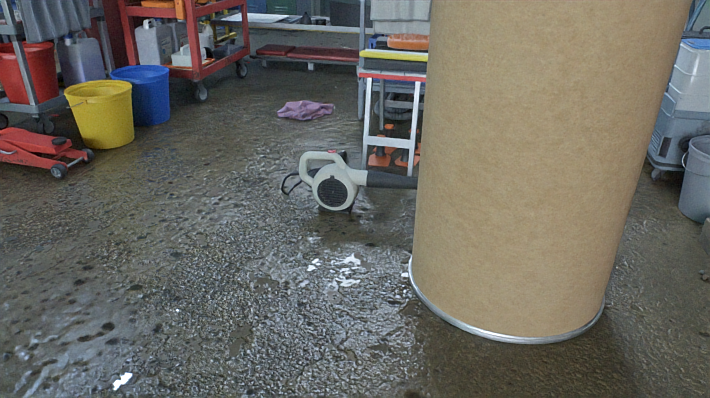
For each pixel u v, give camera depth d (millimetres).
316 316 1422
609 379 1237
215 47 3592
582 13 967
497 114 1106
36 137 2226
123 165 2291
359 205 1994
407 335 1361
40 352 1289
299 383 1214
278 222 1872
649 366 1277
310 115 2855
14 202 1977
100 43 3145
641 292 1535
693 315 1446
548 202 1152
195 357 1281
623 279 1591
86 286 1528
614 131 1086
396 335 1362
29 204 1965
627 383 1227
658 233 1836
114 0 2997
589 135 1078
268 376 1232
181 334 1353
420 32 2532
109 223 1848
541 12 985
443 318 1412
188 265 1626
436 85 1230
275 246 1732
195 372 1240
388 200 2032
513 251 1225
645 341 1352
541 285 1256
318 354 1298
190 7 2779
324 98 3216
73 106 2319
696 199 1885
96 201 1994
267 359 1280
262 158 2377
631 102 1066
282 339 1344
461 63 1128
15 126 2705
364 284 1552
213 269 1611
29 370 1237
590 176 1126
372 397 1180
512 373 1250
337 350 1311
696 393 1202
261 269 1615
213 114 2919
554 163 1108
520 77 1051
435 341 1343
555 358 1296
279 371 1245
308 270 1611
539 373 1250
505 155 1133
